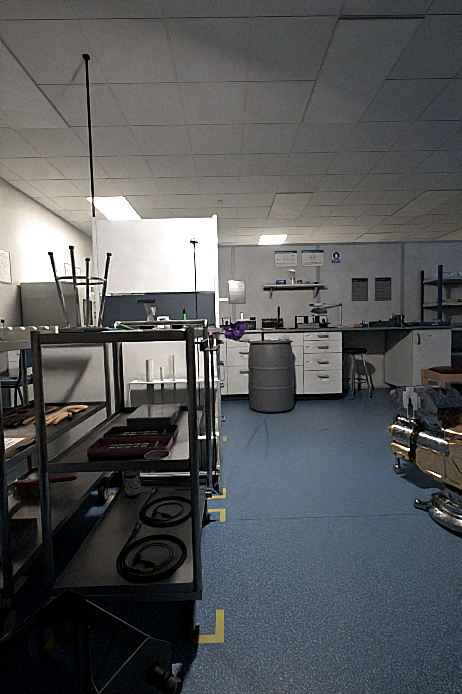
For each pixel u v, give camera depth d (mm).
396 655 889
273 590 1119
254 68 2758
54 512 1355
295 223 6900
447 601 1058
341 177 4817
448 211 6386
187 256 2691
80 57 2606
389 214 6478
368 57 2654
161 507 1373
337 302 4581
